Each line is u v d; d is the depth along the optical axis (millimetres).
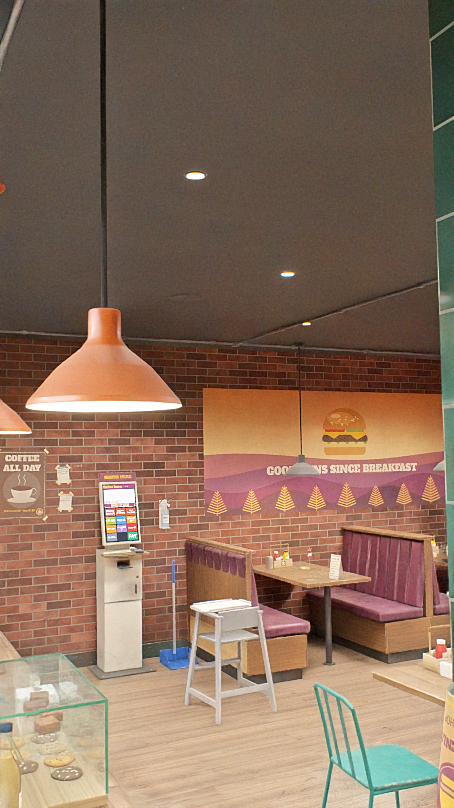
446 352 784
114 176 2798
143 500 6954
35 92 2145
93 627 6675
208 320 5829
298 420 7733
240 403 7455
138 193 2984
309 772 4347
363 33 1871
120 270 4215
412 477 8322
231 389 7422
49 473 6595
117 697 5757
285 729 5031
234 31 1852
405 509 8253
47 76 2056
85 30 1837
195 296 4882
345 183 2911
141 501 6945
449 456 778
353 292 4896
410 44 1925
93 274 4297
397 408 8294
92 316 1442
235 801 3999
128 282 4509
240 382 7472
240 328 6224
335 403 7944
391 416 8251
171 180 2849
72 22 1802
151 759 4571
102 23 1499
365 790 4103
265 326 6146
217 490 7285
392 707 5428
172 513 7069
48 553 6546
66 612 6581
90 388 1323
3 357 6489
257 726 5095
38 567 6502
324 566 7755
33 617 6456
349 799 4000
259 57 1976
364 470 8049
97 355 1389
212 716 5304
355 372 8083
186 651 6808
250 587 5978
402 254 3973
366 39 1898
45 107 2238
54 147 2527
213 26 1829
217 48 1928
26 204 3091
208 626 6664
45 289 4660
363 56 1979
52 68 2014
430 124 2398
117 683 6112
